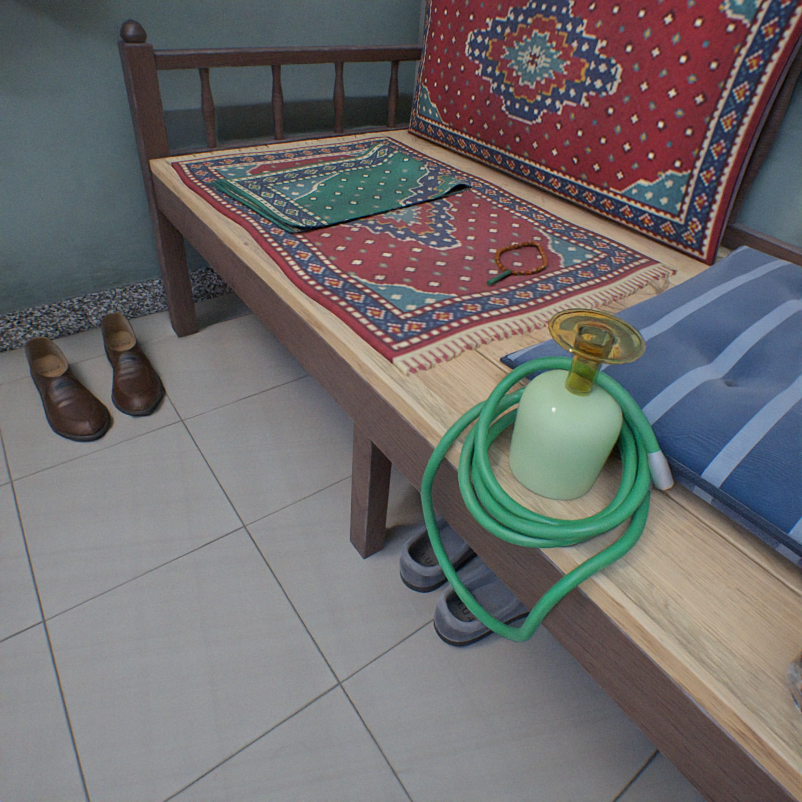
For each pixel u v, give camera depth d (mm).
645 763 679
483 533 509
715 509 467
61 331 1280
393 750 672
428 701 720
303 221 840
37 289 1212
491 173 1152
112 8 1027
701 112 776
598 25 843
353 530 875
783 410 466
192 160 1051
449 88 1136
